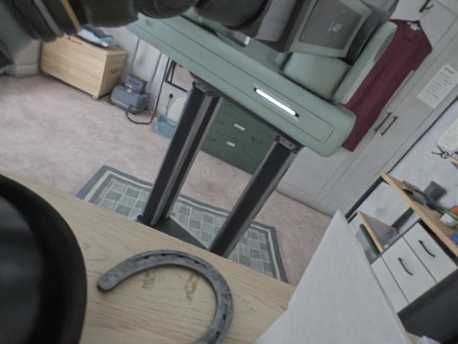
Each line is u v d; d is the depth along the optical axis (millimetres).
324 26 342
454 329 1388
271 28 272
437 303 1298
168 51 588
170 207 1205
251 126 2479
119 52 2505
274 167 829
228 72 535
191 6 198
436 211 1669
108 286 249
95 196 1517
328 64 485
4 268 157
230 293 307
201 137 1016
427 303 1257
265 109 521
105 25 175
